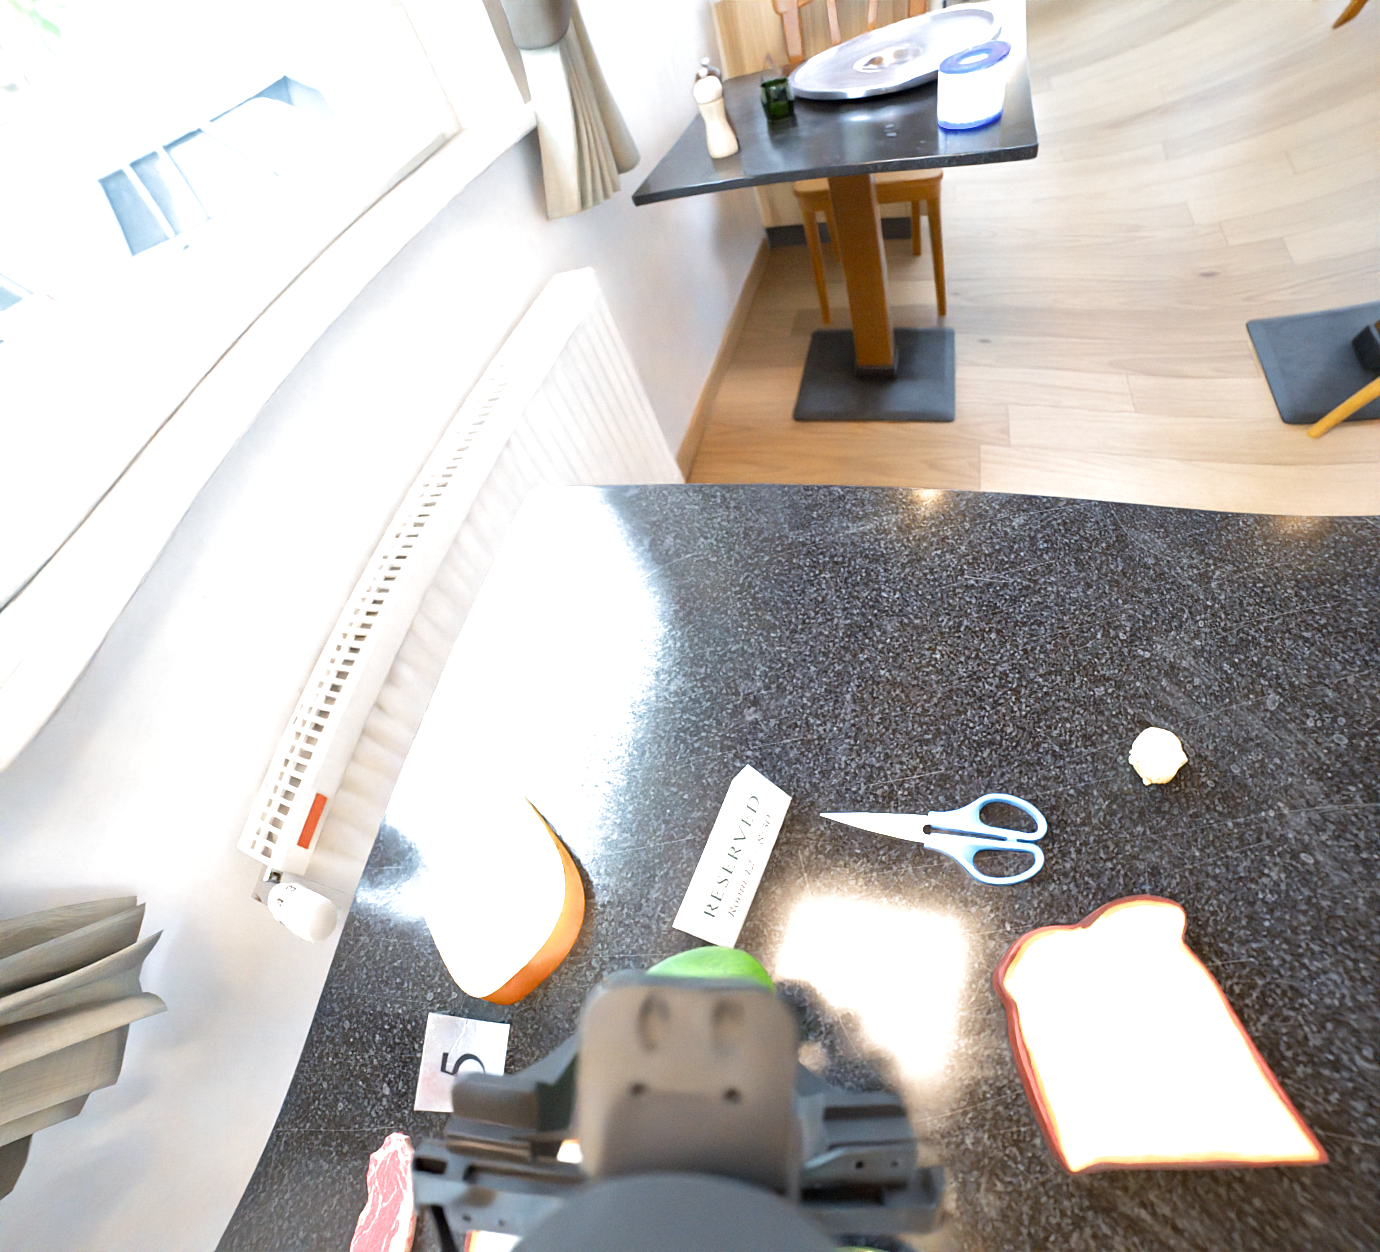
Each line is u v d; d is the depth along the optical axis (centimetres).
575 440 103.3
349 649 71.1
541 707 51.5
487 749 51.1
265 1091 64.5
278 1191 37.0
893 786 40.2
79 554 50.4
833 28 142.0
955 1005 32.5
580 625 54.5
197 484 51.8
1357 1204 24.2
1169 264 160.8
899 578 47.7
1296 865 29.8
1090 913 32.3
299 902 55.2
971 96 82.1
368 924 46.1
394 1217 33.4
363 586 74.2
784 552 52.0
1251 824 31.5
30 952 39.2
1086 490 131.2
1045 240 182.9
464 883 44.1
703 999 12.9
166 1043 54.2
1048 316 163.1
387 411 78.1
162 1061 54.0
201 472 52.0
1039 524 46.2
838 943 36.5
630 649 51.7
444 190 74.1
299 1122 39.1
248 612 62.8
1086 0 277.3
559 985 39.9
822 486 54.3
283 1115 39.7
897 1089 31.1
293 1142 38.4
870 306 146.8
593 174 96.7
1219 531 40.9
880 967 35.0
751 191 199.8
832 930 37.0
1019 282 174.4
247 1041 62.5
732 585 51.9
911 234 200.5
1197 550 40.8
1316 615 35.8
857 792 40.8
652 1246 8.0
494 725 52.0
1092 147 206.5
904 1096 30.8
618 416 114.9
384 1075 39.4
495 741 51.2
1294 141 171.7
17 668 42.3
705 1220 8.5
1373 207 148.0
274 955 66.7
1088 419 140.6
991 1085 29.7
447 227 81.0
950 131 86.9
